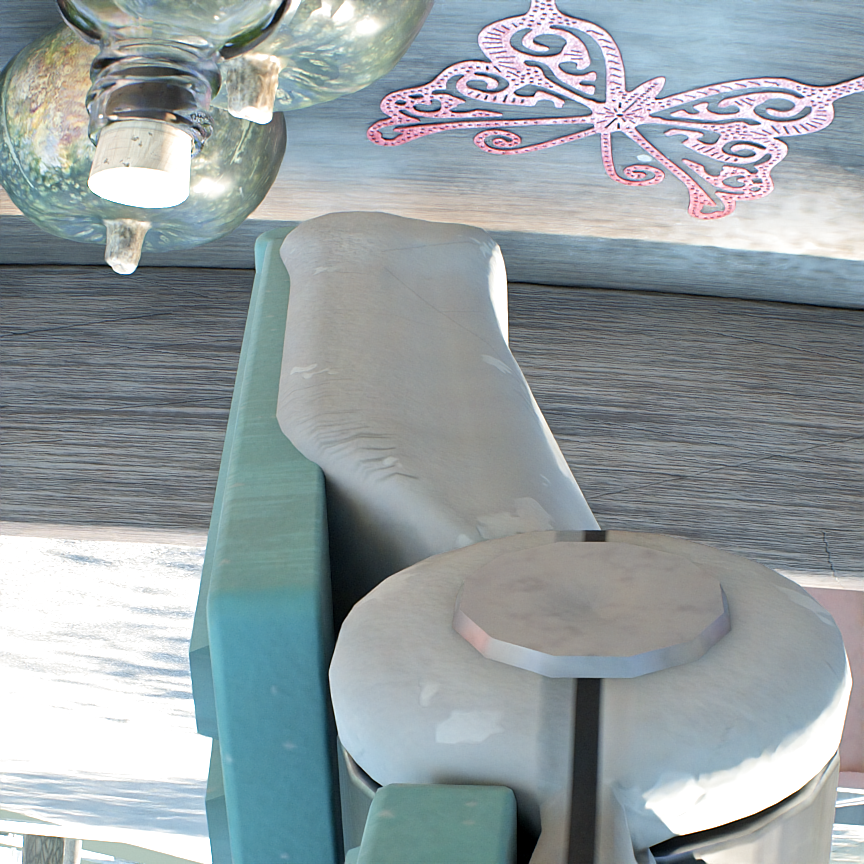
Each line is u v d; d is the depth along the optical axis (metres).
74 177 0.379
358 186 0.490
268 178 0.405
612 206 0.490
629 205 0.488
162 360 0.555
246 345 0.083
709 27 0.381
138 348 0.556
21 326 0.559
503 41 0.396
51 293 0.560
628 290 0.552
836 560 0.534
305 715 0.056
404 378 0.069
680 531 0.538
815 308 0.548
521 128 0.444
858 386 0.542
